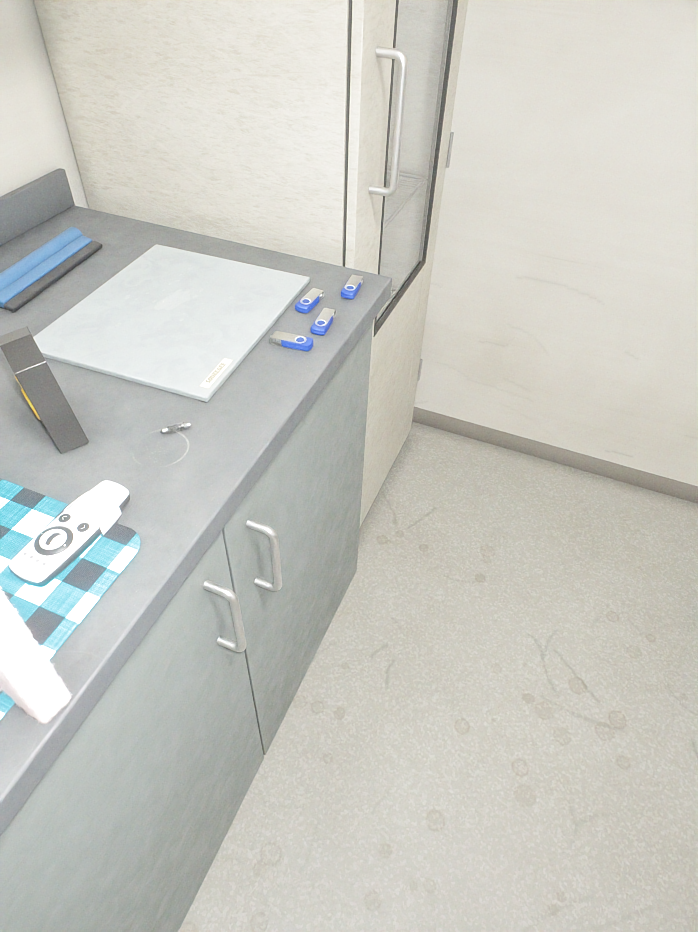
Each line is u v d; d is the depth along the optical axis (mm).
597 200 1347
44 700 436
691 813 1190
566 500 1751
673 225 1321
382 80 874
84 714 481
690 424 1606
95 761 564
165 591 546
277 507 817
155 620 544
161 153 989
